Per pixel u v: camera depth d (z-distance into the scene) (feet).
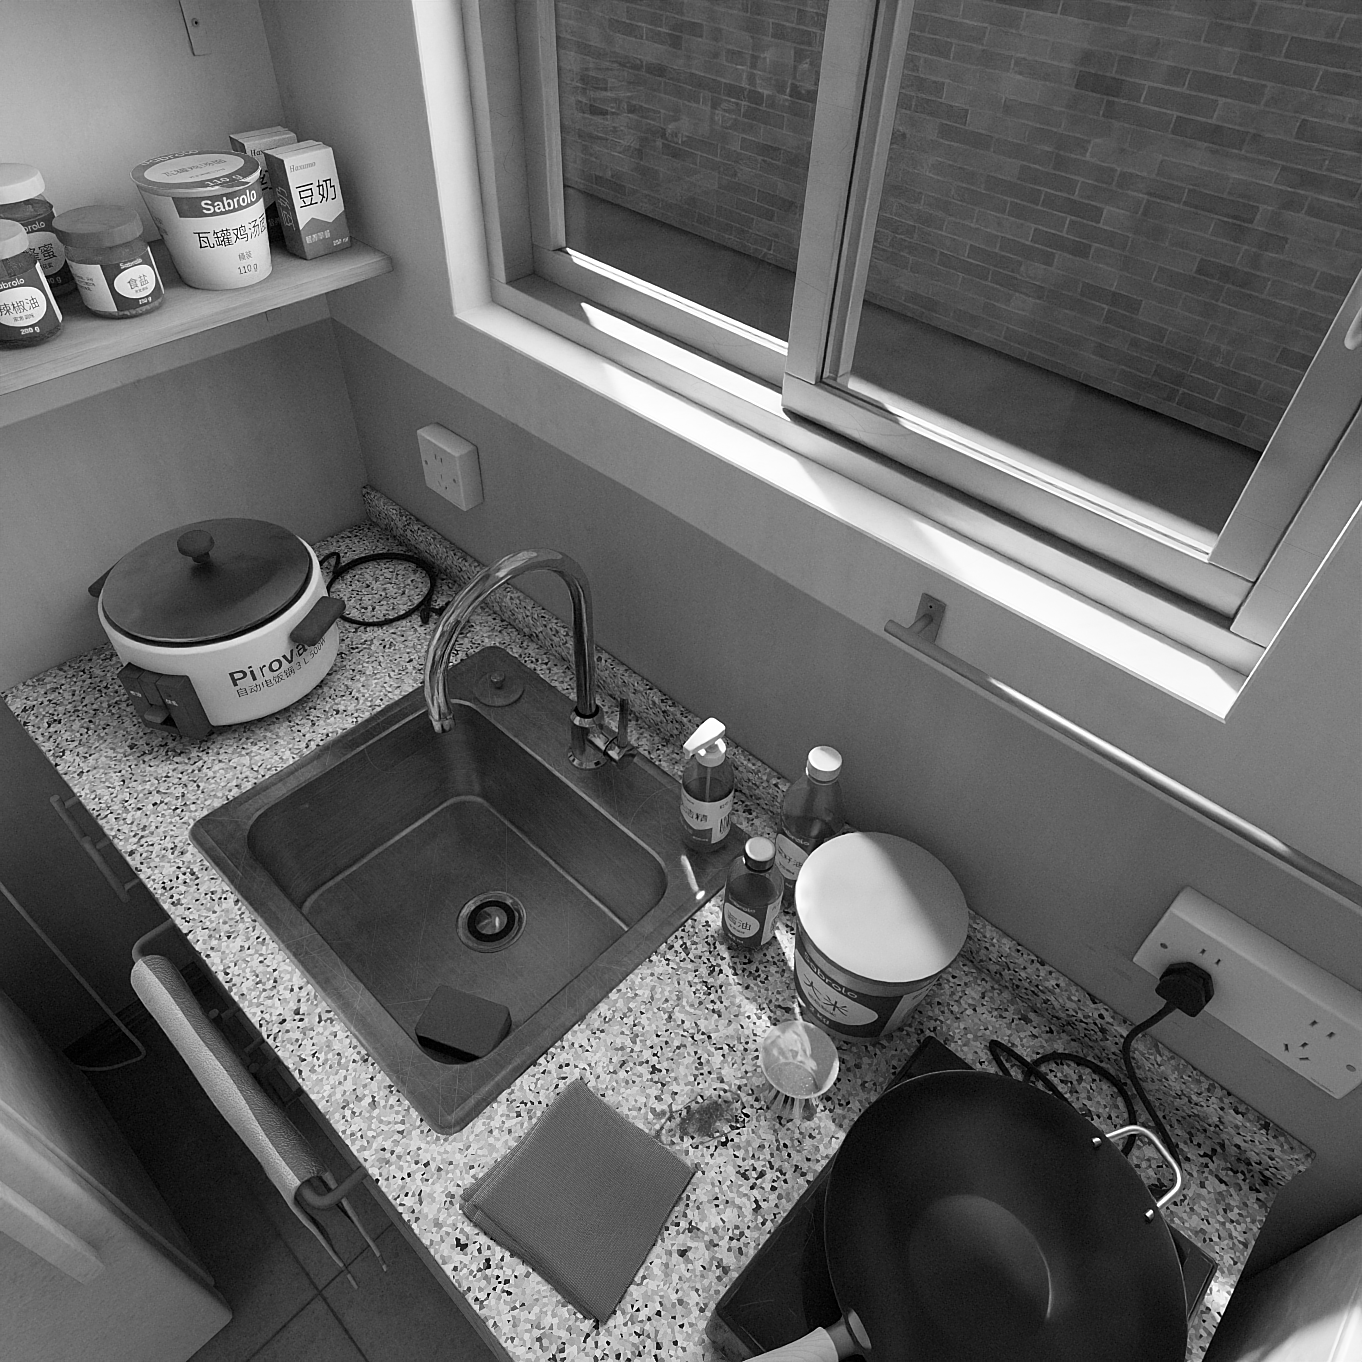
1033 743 2.706
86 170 3.374
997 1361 2.336
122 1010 5.555
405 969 3.881
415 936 3.987
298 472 4.622
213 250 3.240
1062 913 2.973
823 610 3.035
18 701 4.053
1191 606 2.392
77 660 4.238
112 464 3.955
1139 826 2.592
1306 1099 2.668
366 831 4.181
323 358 4.413
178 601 3.632
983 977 3.300
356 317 4.172
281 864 3.875
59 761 3.831
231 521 4.031
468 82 3.209
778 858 3.363
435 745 4.252
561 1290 2.590
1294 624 2.032
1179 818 2.488
